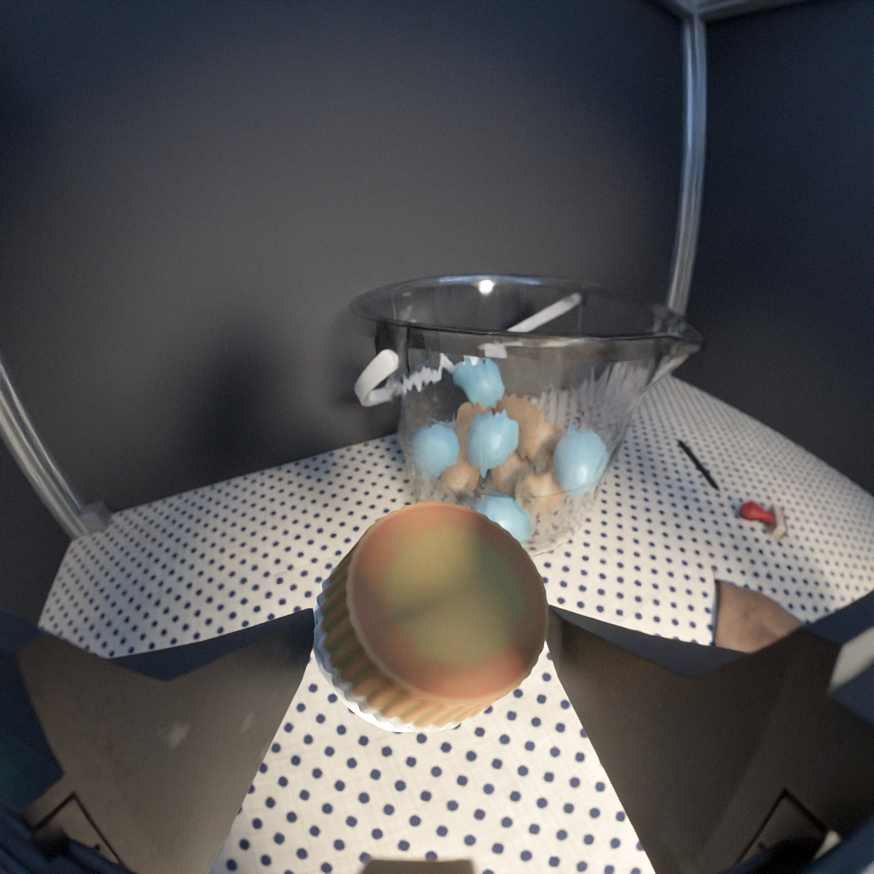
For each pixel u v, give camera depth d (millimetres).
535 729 222
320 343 464
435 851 149
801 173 314
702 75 358
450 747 216
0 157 139
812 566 289
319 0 202
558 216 492
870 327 308
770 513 360
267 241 363
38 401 308
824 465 445
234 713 51
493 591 85
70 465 371
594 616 302
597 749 56
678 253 617
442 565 85
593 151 442
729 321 589
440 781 194
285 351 449
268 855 136
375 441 582
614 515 412
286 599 335
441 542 90
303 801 176
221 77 225
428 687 64
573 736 213
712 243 557
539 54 320
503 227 472
